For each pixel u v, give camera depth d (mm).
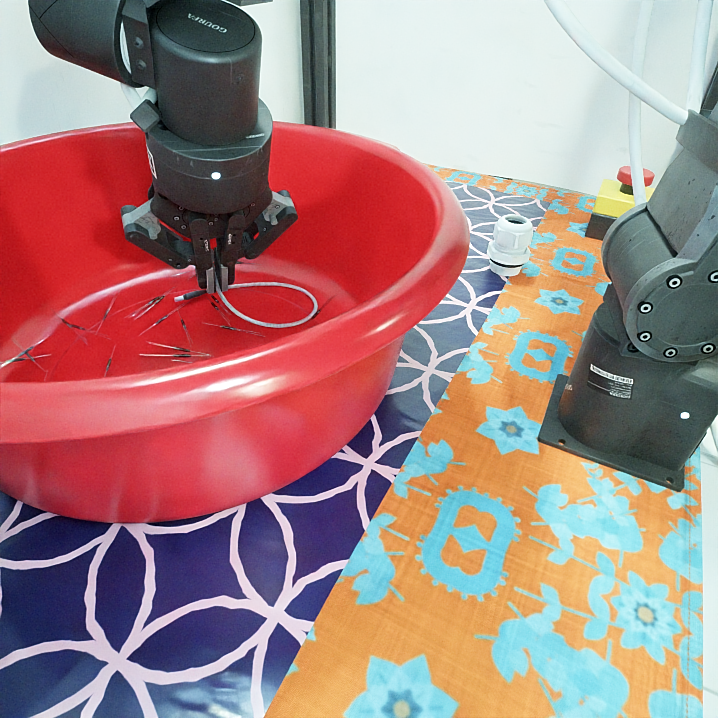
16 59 414
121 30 236
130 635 236
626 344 277
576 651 237
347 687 223
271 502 298
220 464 239
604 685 225
